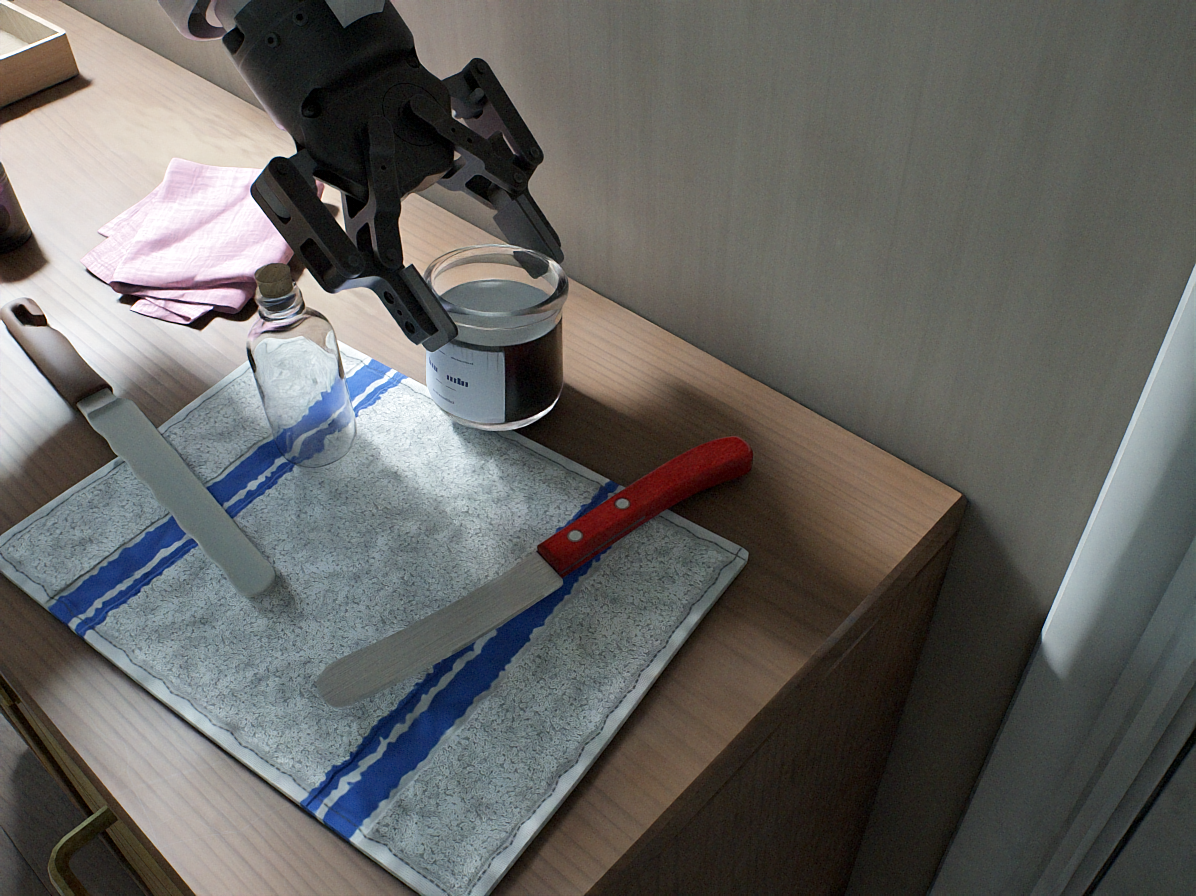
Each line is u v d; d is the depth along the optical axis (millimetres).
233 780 425
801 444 547
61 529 512
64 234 690
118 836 680
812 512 515
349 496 523
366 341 609
